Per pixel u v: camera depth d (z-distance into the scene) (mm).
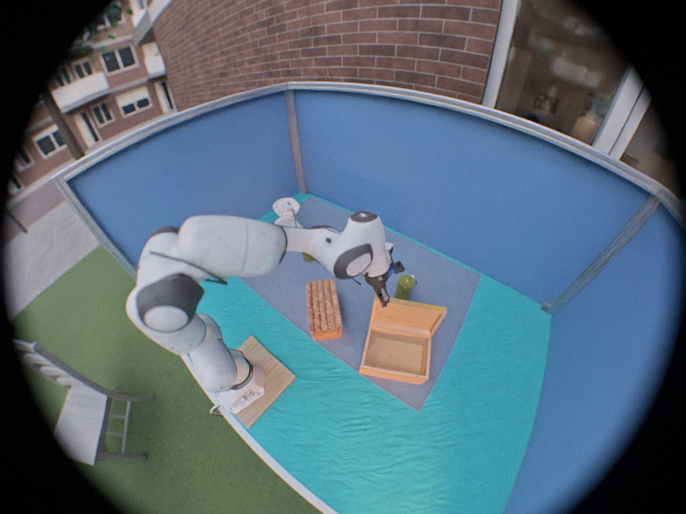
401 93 837
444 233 1193
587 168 559
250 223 379
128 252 859
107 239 724
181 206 1022
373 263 597
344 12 820
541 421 588
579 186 613
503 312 994
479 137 782
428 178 1057
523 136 665
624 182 481
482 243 1069
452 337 927
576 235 711
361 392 788
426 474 564
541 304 996
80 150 3188
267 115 1186
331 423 708
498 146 753
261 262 382
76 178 549
